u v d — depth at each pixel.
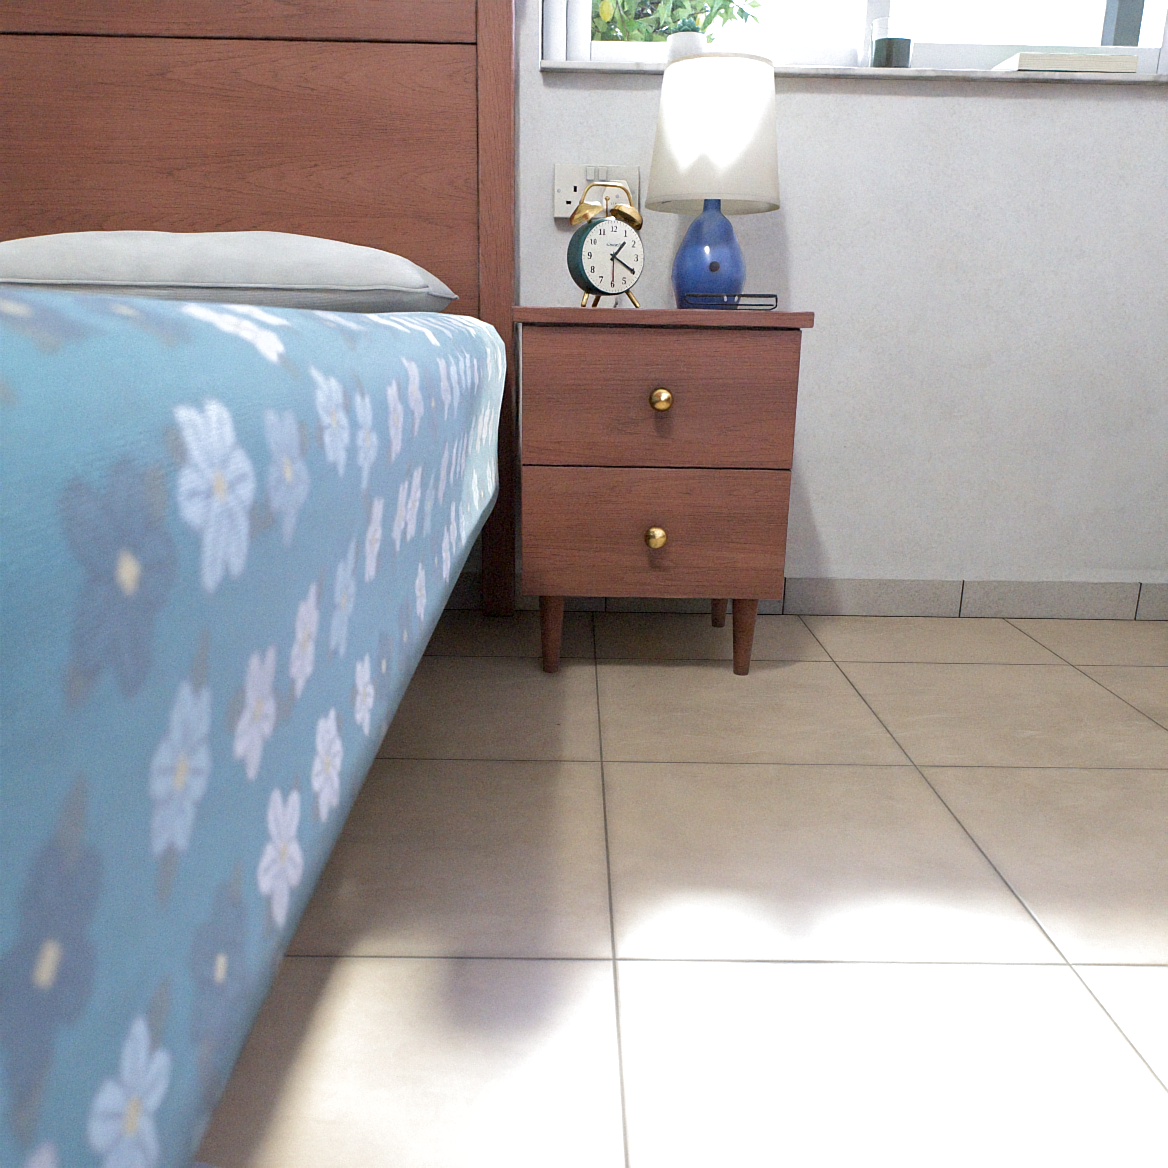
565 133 1.668
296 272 1.235
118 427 0.188
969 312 1.749
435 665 1.569
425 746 1.266
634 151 1.676
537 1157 0.642
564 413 1.387
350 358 0.400
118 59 1.593
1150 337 1.763
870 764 1.238
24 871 0.156
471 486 0.917
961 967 0.843
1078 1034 0.765
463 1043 0.743
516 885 0.955
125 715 0.188
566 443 1.399
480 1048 0.738
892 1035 0.760
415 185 1.647
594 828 1.066
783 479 1.414
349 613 0.402
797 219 1.707
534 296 1.737
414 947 0.856
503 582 1.817
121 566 0.181
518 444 1.804
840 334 1.758
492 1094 0.694
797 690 1.489
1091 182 1.695
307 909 0.909
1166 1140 0.665
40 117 1.615
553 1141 0.655
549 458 1.404
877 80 1.650
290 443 0.291
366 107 1.615
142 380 0.210
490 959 0.842
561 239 1.712
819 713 1.401
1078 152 1.682
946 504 1.840
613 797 1.138
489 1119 0.672
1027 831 1.077
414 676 1.518
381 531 0.456
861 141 1.675
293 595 0.304
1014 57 1.630
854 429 1.802
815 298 1.741
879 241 1.717
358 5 1.570
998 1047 0.749
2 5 1.566
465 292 1.692
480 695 1.445
